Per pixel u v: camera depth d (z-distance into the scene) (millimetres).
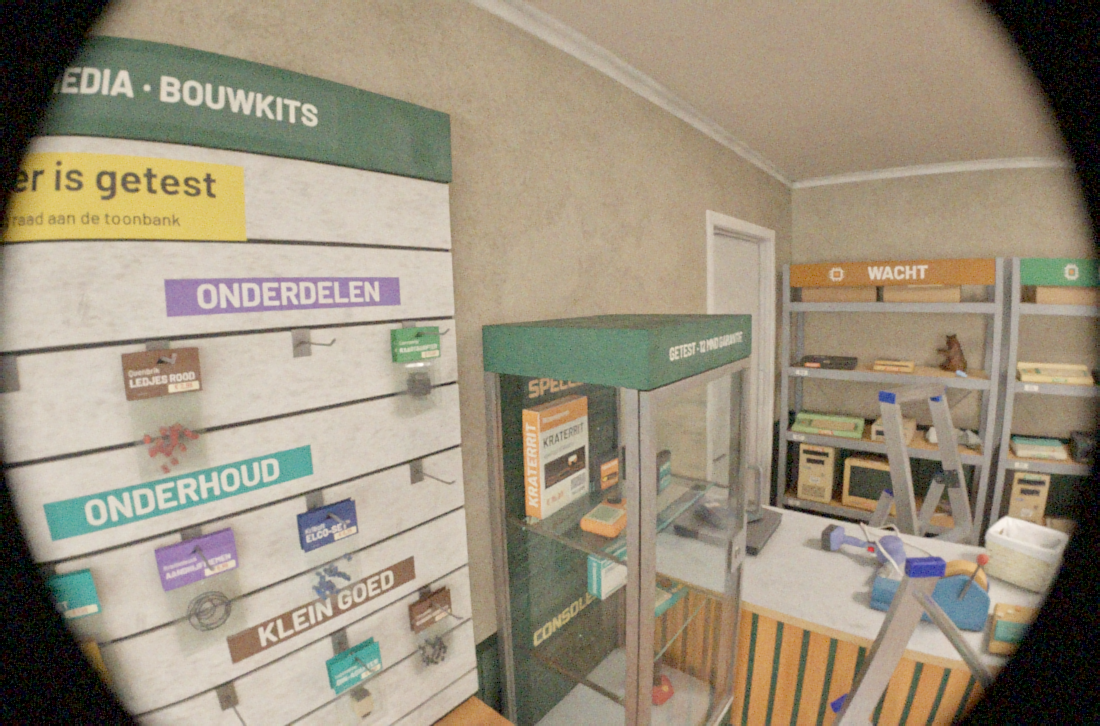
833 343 2897
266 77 643
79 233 499
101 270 522
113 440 538
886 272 2344
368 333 809
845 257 2803
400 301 853
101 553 525
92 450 525
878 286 2613
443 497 944
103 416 529
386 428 843
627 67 1393
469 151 1000
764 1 1039
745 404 1166
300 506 729
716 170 2007
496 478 1048
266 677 682
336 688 715
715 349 986
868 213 2692
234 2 635
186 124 571
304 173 712
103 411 529
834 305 2524
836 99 1615
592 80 1316
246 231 654
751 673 1326
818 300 2608
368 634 823
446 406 941
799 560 1467
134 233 547
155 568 572
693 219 1846
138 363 542
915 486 2650
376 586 834
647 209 1573
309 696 736
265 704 678
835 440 2580
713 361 982
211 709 614
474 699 1038
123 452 547
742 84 1523
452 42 949
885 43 1187
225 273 636
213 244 622
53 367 485
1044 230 2109
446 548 955
